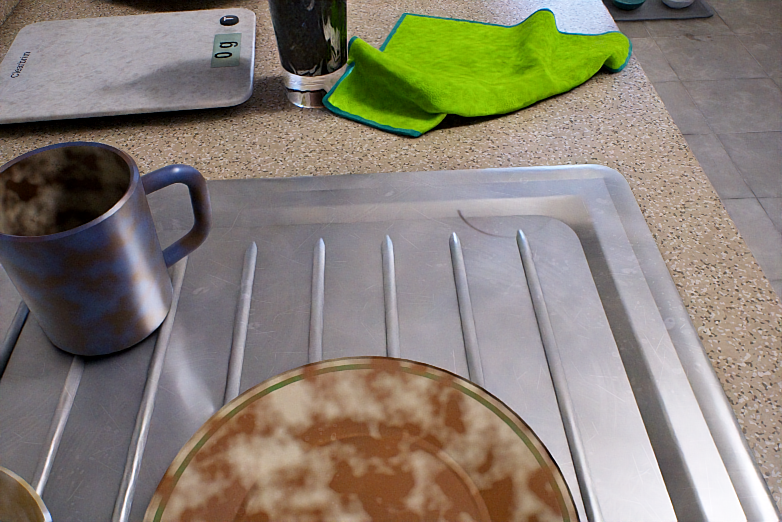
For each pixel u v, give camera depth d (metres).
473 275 0.446
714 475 0.339
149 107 0.557
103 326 0.383
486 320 0.420
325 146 0.544
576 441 0.357
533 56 0.600
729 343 0.400
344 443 0.352
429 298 0.433
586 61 0.596
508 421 0.350
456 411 0.358
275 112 0.580
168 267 0.427
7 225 0.381
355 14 0.705
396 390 0.368
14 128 0.570
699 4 2.690
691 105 2.204
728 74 2.332
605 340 0.407
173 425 0.372
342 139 0.551
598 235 0.461
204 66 0.600
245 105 0.588
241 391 0.386
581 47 0.637
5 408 0.381
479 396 0.360
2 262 0.355
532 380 0.388
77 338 0.387
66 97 0.569
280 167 0.526
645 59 2.412
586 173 0.507
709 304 0.422
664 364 0.386
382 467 0.342
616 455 0.355
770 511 0.324
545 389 0.384
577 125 0.558
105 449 0.362
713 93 2.251
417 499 0.330
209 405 0.380
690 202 0.489
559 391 0.380
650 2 2.715
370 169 0.522
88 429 0.371
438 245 0.467
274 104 0.589
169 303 0.421
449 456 0.345
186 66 0.601
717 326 0.409
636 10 2.668
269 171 0.523
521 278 0.444
